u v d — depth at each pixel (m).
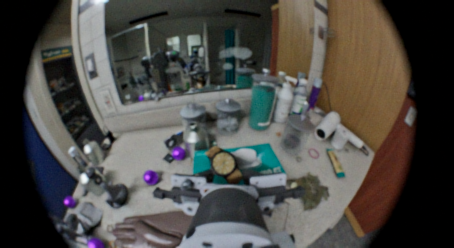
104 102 0.349
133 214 0.154
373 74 0.172
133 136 0.410
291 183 0.222
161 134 0.427
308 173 0.240
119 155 0.309
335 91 0.441
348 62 0.304
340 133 0.271
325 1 0.247
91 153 0.222
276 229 0.139
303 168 0.259
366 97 0.239
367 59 0.182
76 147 0.572
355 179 0.155
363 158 0.197
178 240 0.117
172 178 0.110
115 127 0.411
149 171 0.233
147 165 0.291
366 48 0.165
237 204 0.057
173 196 0.098
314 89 0.467
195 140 0.289
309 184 0.202
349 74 0.320
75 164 0.497
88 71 0.253
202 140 0.297
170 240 0.113
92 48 0.218
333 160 0.238
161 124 0.463
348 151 0.254
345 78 0.352
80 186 0.145
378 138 0.170
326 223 0.105
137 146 0.360
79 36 0.153
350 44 0.250
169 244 0.106
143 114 0.418
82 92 0.799
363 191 0.295
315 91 0.465
